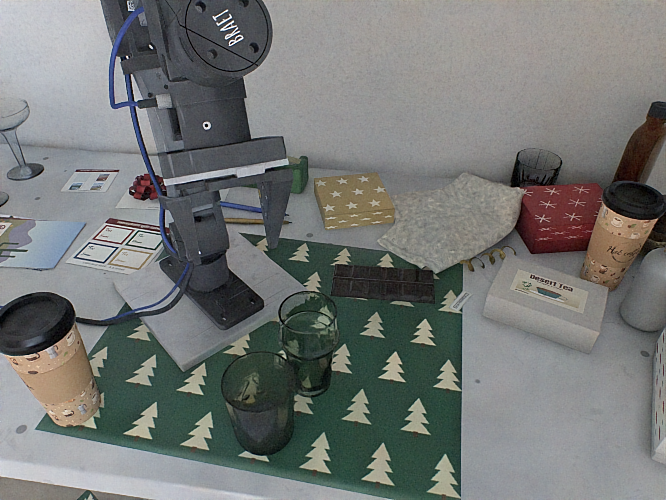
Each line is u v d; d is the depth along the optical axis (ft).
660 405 2.002
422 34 3.037
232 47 1.114
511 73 3.103
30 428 2.049
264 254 2.802
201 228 2.235
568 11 2.855
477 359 2.323
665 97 3.064
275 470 1.919
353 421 2.078
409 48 3.097
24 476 2.009
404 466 1.933
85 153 3.765
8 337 1.713
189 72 1.202
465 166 3.528
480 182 3.173
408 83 3.229
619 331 2.456
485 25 2.959
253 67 1.140
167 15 1.175
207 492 1.871
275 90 3.381
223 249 2.336
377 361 2.311
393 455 1.966
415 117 3.361
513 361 2.315
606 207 2.425
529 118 3.258
